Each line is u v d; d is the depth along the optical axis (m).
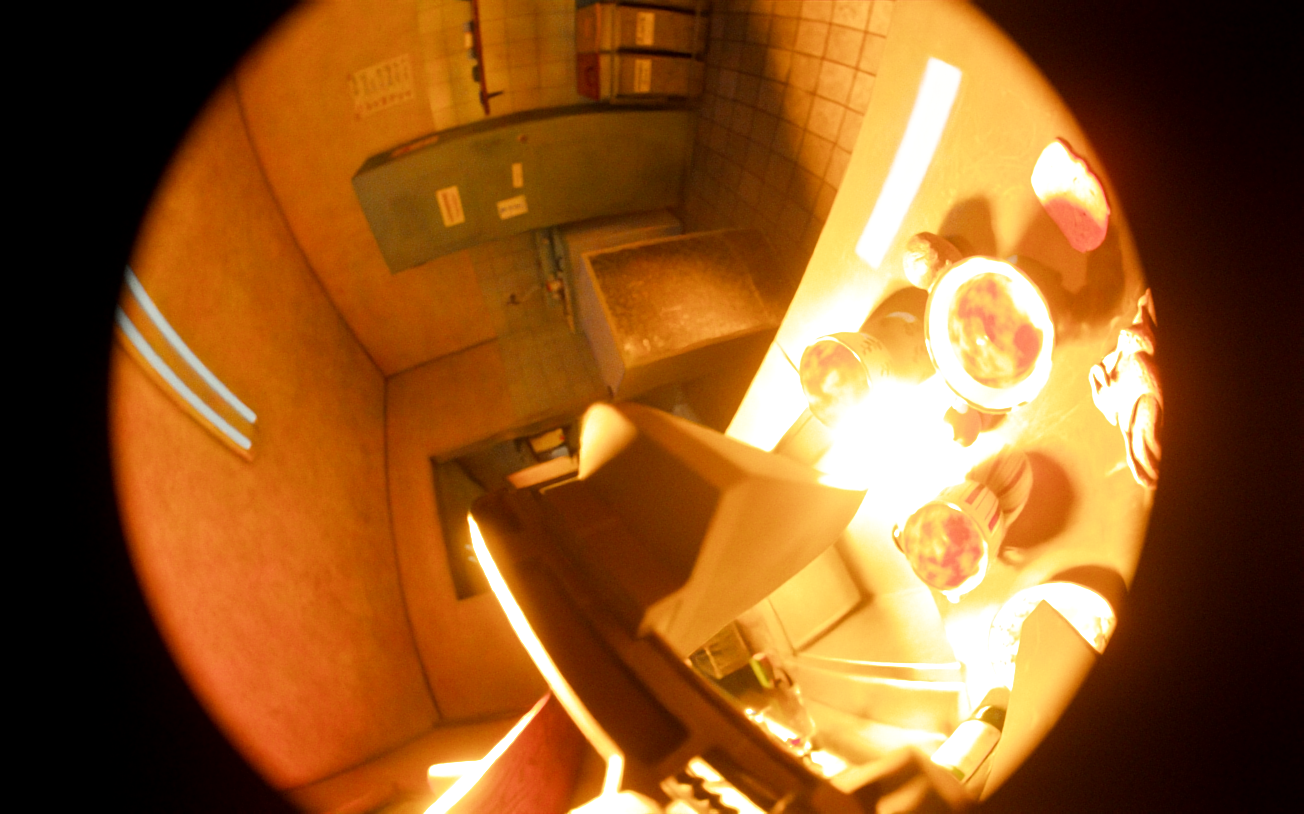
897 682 0.277
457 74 1.049
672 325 1.178
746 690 0.740
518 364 2.556
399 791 0.434
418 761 0.657
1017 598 0.125
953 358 0.154
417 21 0.692
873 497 0.595
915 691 0.242
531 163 1.360
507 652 1.524
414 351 2.399
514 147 1.257
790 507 0.052
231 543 0.555
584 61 1.100
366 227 1.484
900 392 0.249
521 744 0.425
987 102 0.074
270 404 0.985
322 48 0.516
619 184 1.638
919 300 0.204
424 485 2.011
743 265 1.324
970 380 0.145
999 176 0.098
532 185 1.461
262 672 0.417
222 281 0.664
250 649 0.425
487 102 1.097
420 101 1.080
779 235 1.332
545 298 2.580
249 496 0.727
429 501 1.957
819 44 0.634
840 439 0.658
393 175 1.087
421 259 1.505
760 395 0.471
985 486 0.165
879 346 0.232
